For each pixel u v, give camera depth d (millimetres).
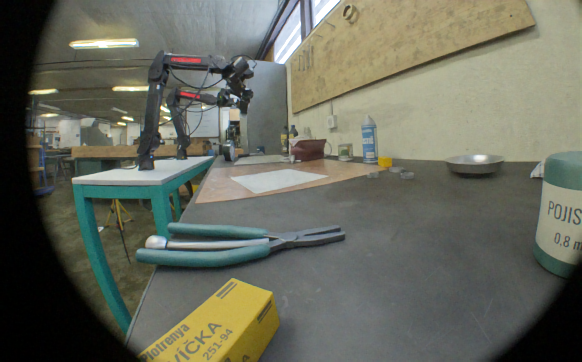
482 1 372
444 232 148
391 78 779
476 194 219
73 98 3870
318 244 164
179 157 845
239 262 125
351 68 983
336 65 1111
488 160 342
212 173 579
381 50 783
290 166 726
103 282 215
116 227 1199
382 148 838
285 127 1534
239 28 2965
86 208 244
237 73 655
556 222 54
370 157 696
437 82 585
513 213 134
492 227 127
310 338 60
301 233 174
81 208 232
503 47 365
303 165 738
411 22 625
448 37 501
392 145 785
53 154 2354
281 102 1949
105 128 8896
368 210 242
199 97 926
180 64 553
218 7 2298
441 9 504
